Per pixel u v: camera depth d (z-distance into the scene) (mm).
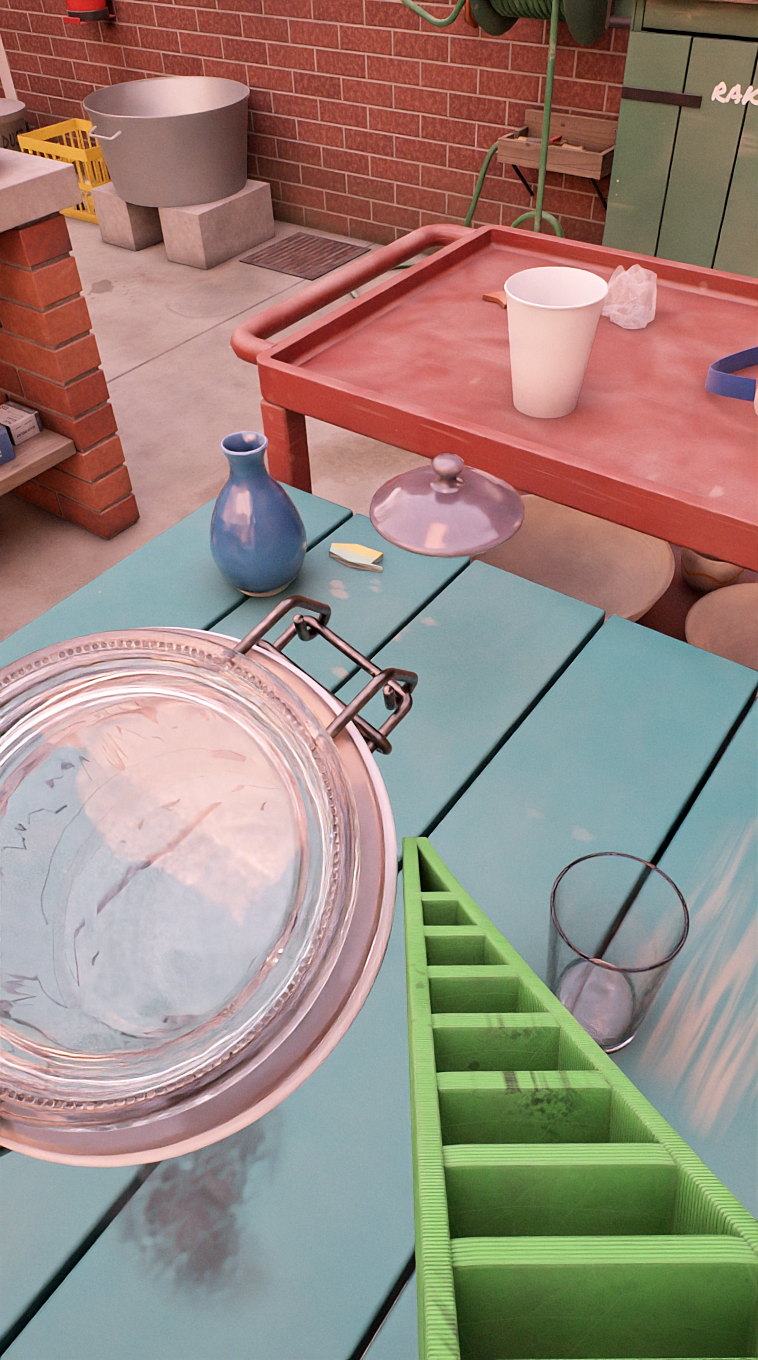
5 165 1674
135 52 3586
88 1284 433
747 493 753
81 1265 439
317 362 944
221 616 783
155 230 3472
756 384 886
